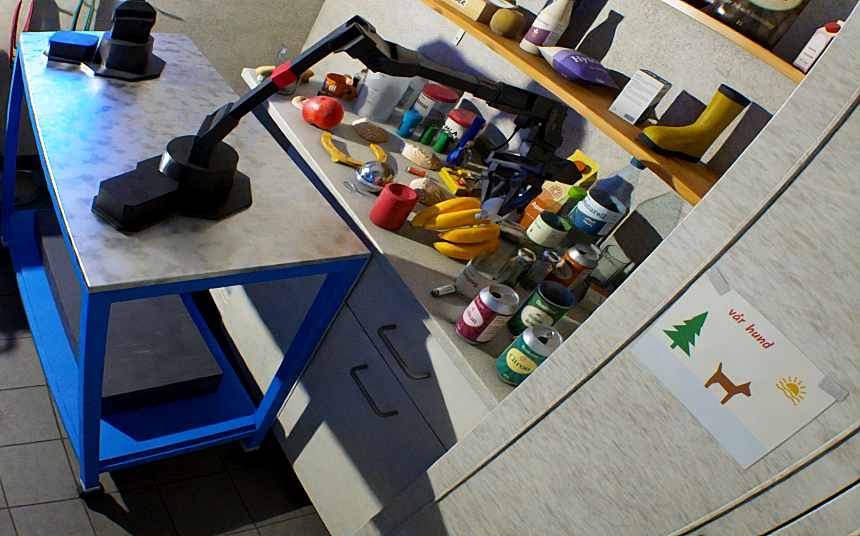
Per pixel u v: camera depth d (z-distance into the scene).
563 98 1.175
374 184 1.252
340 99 1.607
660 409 0.651
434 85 1.636
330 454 1.407
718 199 0.580
